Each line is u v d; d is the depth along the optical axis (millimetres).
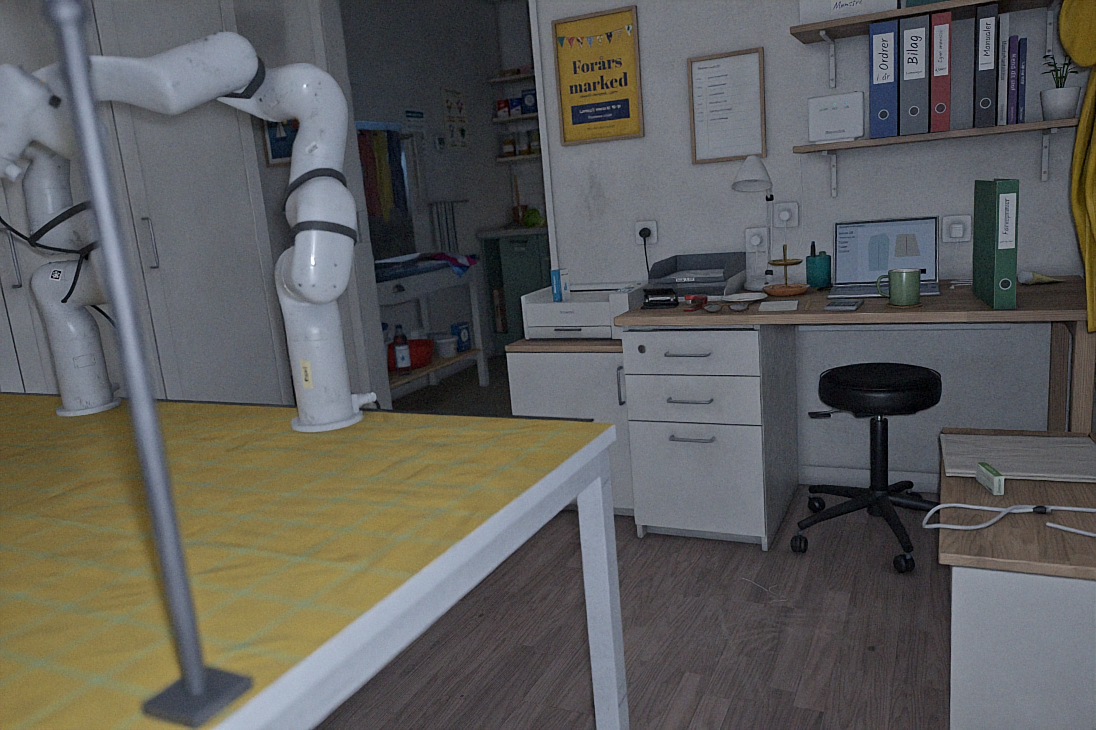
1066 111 2314
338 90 1357
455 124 5563
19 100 1055
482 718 1855
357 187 3733
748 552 2551
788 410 2851
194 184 2963
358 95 4654
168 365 2865
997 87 2386
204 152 3001
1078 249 2543
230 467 1268
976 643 1473
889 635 2036
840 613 2156
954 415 2800
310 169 1377
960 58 2564
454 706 1908
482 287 5916
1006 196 2045
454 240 5499
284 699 680
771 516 2596
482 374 5107
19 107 1058
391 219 4938
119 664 721
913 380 2359
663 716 1805
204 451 1370
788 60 2774
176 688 654
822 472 3023
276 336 3324
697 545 2631
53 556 978
